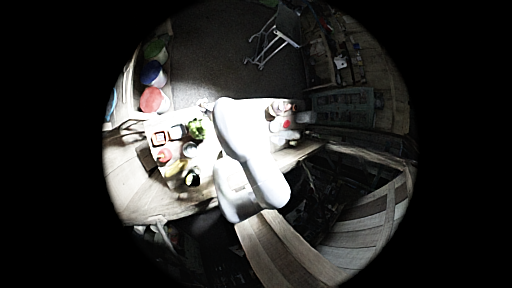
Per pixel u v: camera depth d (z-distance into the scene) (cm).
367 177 102.6
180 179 48.2
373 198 37.7
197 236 141.2
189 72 87.3
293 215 158.2
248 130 16.7
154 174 66.4
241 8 70.0
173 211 27.4
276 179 17.1
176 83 83.1
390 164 29.8
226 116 17.1
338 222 51.1
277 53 141.1
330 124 169.0
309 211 233.9
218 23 72.9
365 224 26.4
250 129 17.3
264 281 8.7
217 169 31.6
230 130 15.9
